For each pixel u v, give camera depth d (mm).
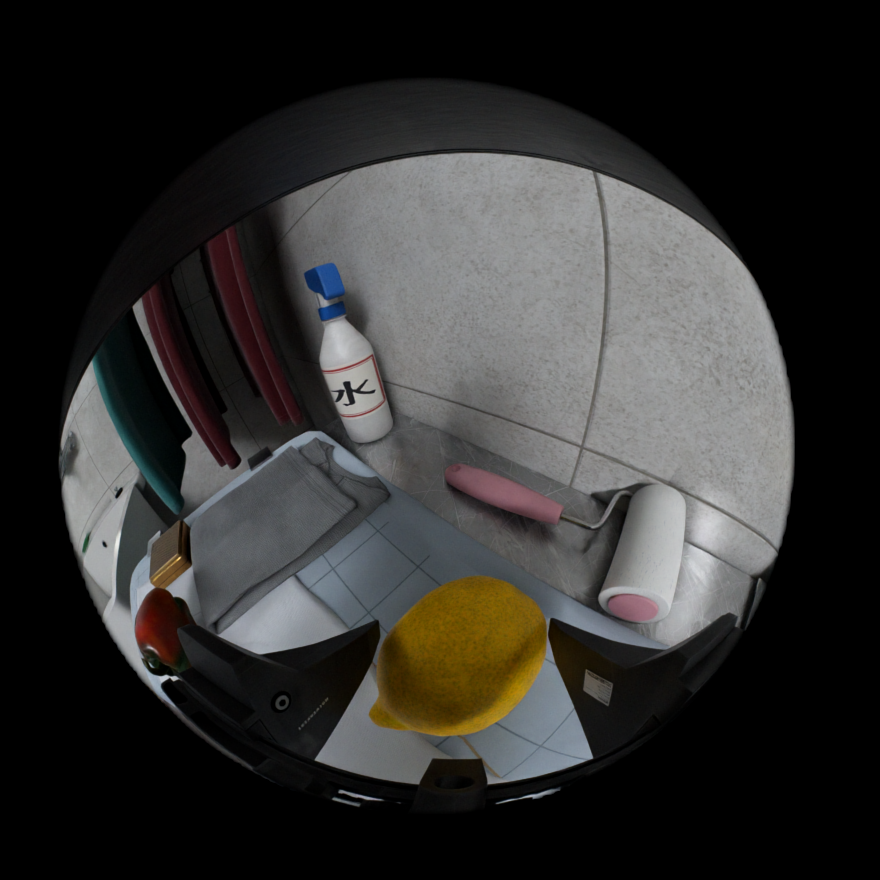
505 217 130
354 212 209
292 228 303
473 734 79
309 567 187
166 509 566
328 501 230
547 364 184
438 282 208
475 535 212
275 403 374
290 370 779
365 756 67
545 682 96
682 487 136
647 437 147
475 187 124
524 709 86
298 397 854
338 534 204
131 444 186
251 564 181
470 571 168
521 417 234
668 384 117
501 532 209
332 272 214
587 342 149
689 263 62
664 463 143
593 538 182
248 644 129
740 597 60
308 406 846
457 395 282
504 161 95
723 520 105
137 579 161
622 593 110
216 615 130
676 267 71
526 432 240
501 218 132
